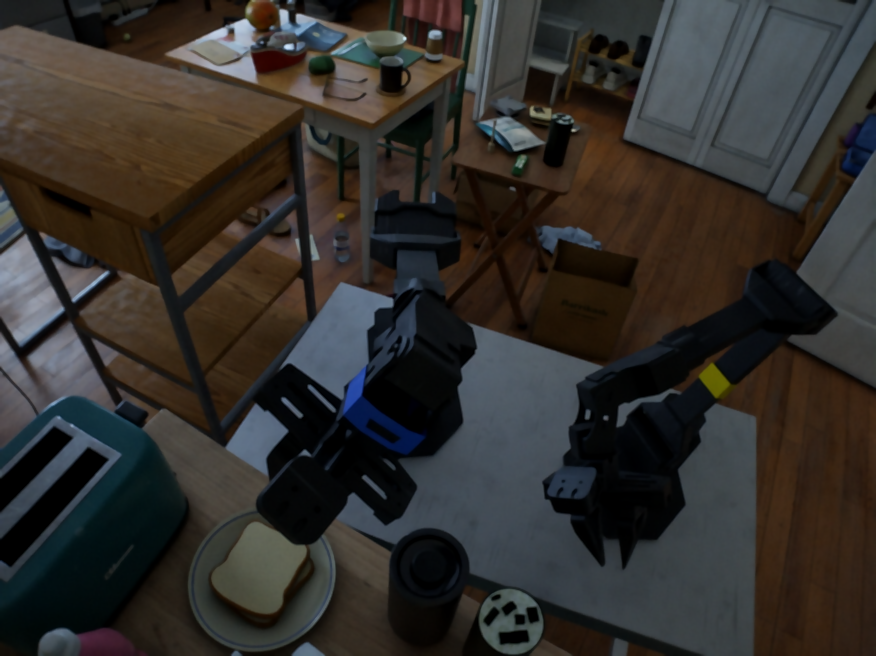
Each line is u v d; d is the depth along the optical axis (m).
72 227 1.167
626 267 2.102
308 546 0.767
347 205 2.715
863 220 1.911
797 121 2.809
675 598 0.848
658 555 0.893
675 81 3.009
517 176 1.795
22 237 2.401
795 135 2.855
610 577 0.865
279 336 1.818
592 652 1.501
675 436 0.841
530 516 0.924
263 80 1.942
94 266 2.316
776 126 2.882
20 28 1.564
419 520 0.905
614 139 3.380
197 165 1.146
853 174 2.403
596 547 0.697
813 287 2.157
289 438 0.470
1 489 0.608
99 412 0.672
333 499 0.388
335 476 0.410
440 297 0.503
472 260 2.526
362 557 0.774
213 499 0.808
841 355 2.233
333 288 2.342
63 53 1.469
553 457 1.001
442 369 0.405
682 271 2.610
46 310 2.134
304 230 1.597
